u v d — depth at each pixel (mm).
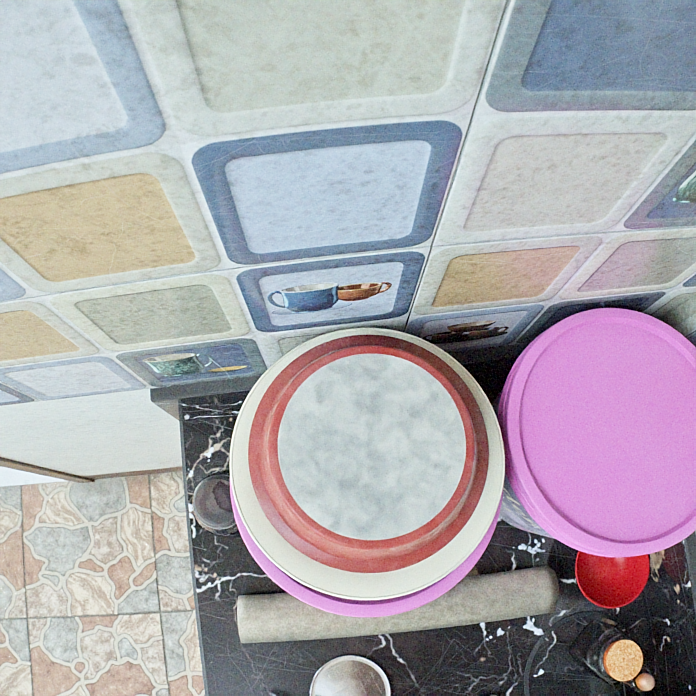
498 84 263
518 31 230
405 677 748
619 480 554
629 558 769
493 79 260
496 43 239
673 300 634
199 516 647
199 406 771
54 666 1426
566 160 336
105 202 321
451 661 754
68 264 384
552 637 762
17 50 205
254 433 548
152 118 259
